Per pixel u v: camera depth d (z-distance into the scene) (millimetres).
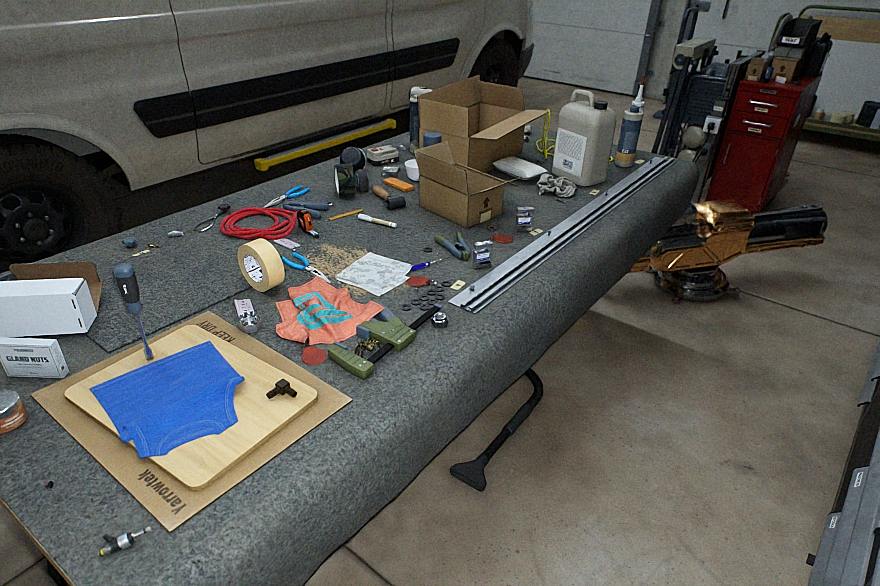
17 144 2579
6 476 1056
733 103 3829
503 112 2511
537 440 2234
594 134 2122
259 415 1165
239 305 1510
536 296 1598
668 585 1767
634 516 1964
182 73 2976
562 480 2080
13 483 1044
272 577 1033
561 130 2225
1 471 1065
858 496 1502
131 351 1346
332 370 1309
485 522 1930
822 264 3425
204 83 3073
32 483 1044
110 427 1133
